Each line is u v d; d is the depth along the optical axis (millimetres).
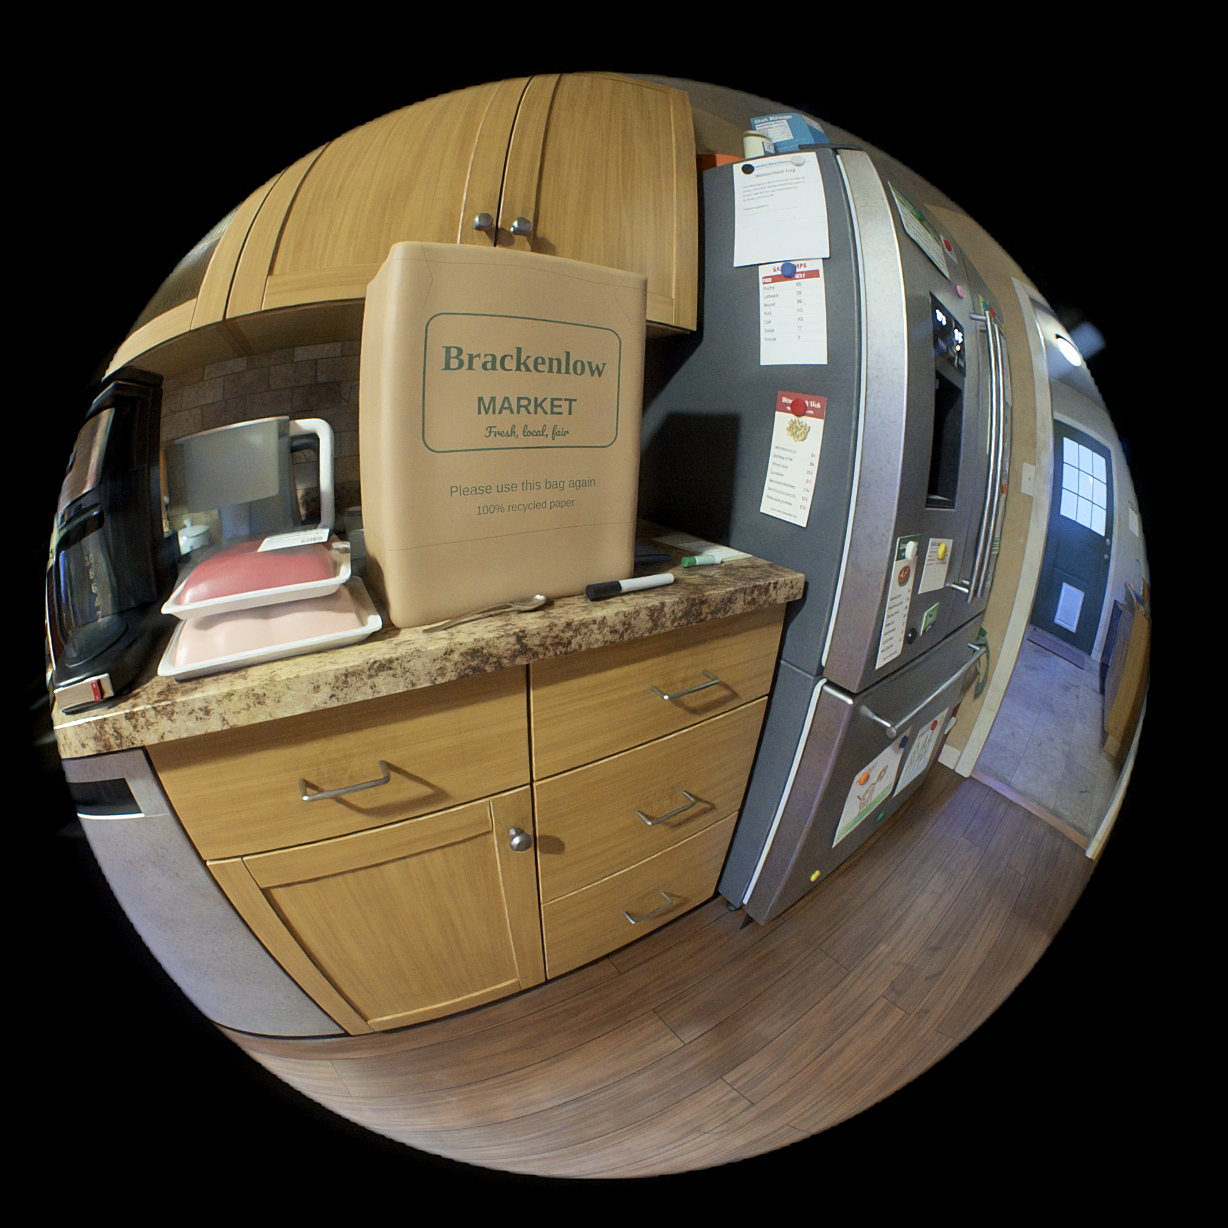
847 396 635
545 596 579
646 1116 583
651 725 709
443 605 509
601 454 556
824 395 670
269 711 387
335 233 446
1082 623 2744
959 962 801
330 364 789
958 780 1559
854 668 730
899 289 489
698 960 1000
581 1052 758
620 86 462
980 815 1350
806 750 839
